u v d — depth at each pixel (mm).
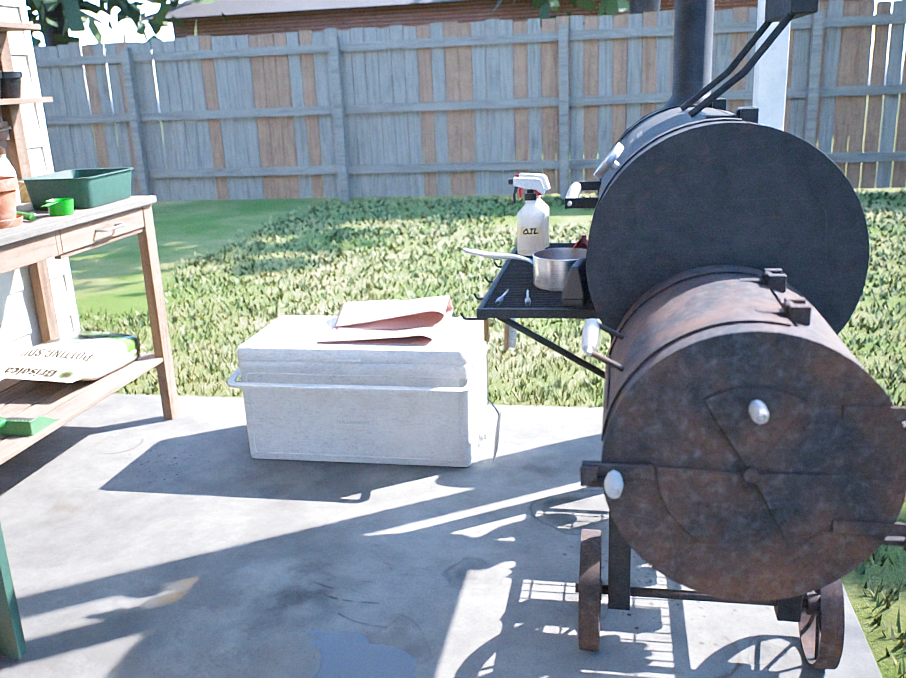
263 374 3041
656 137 1738
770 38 1869
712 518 1325
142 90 10033
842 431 1255
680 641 2054
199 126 10031
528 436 3252
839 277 1639
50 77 10199
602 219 1690
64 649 2123
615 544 1969
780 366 1245
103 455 3247
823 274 1643
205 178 10198
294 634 2143
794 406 1253
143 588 2368
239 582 2377
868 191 8896
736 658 1987
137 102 10017
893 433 1242
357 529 2631
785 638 2049
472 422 3031
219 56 9714
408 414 2987
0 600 2032
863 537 1294
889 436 1244
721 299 1432
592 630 1919
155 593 2343
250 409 3091
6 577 2022
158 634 2166
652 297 1638
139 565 2484
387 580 2356
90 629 2198
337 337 3101
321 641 2111
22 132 3378
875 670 1928
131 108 9983
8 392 3154
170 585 2377
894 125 8692
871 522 1281
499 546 2502
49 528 2718
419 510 2731
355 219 8500
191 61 9832
